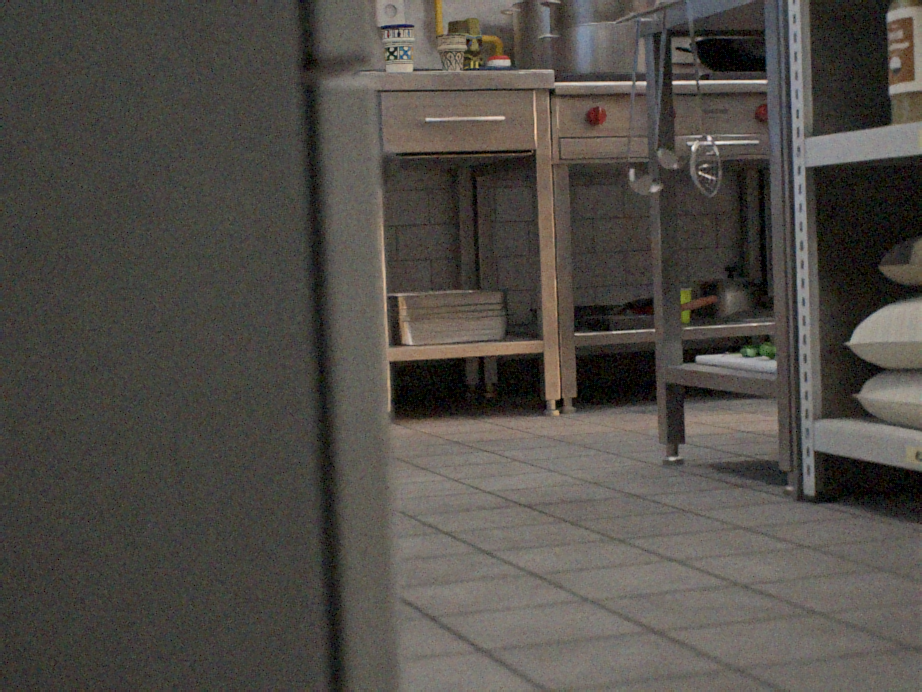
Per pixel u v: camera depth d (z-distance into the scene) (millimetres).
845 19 2945
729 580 2285
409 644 1989
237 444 1167
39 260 1125
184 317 1153
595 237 5370
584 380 5377
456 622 2096
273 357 1172
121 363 1143
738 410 4524
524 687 1774
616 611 2122
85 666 1143
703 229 5474
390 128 4405
